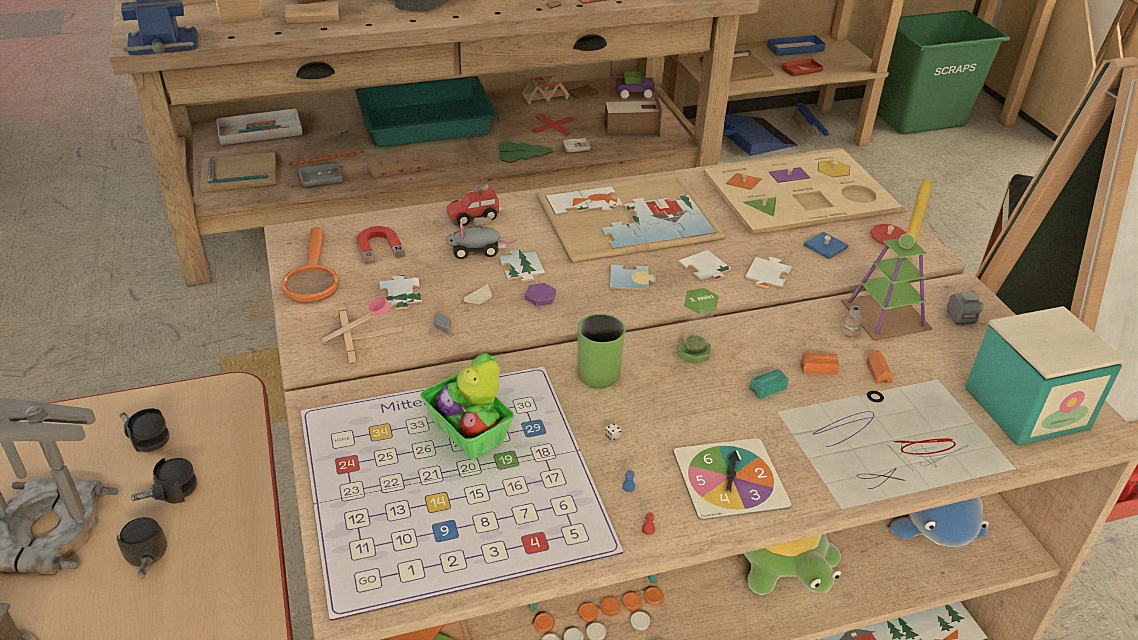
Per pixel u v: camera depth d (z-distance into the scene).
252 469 1.632
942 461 1.297
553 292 1.544
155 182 3.495
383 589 1.119
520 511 1.212
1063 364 1.262
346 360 1.424
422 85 3.432
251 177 3.035
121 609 1.419
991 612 1.690
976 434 1.337
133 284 3.033
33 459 1.637
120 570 1.470
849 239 1.697
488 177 3.121
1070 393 1.281
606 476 1.263
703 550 1.175
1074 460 1.304
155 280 3.052
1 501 1.488
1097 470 1.400
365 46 2.689
